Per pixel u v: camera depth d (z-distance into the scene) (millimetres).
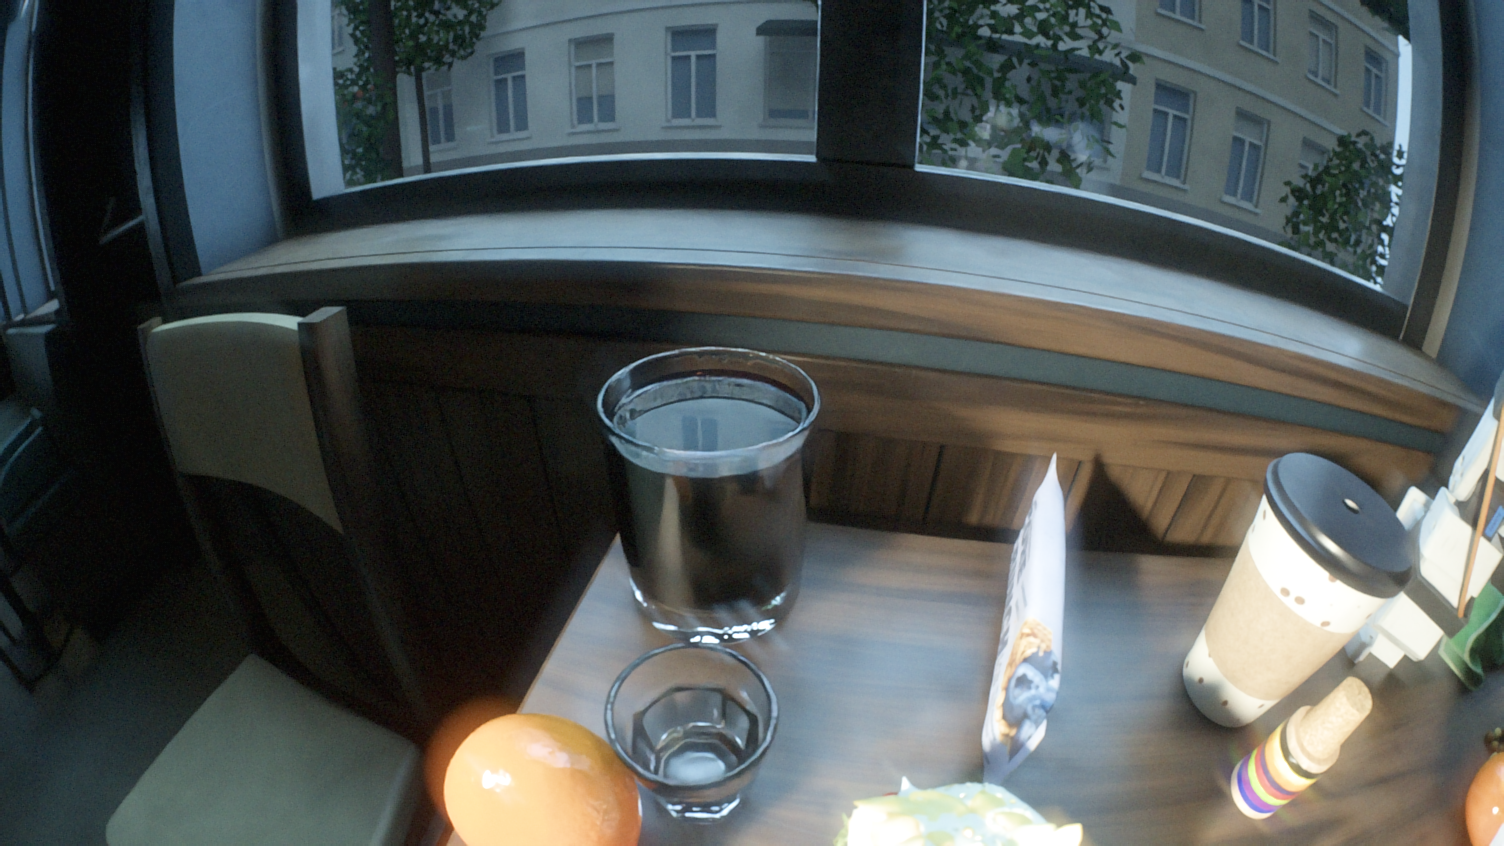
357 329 379
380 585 350
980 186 381
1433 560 118
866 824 105
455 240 360
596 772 128
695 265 278
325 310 293
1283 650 133
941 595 251
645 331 337
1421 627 122
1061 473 323
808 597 253
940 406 315
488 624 567
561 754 126
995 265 297
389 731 425
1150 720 177
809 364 319
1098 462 310
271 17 374
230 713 379
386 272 318
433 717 410
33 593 695
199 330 330
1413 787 84
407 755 406
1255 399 266
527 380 367
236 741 353
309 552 622
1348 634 112
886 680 211
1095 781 159
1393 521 114
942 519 361
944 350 304
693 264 279
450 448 428
